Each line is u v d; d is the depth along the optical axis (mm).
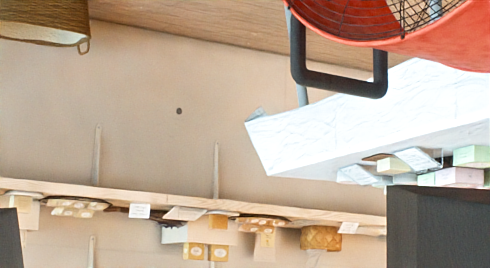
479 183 2548
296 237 4709
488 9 1356
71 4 3918
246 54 4674
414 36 1399
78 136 4215
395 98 2392
